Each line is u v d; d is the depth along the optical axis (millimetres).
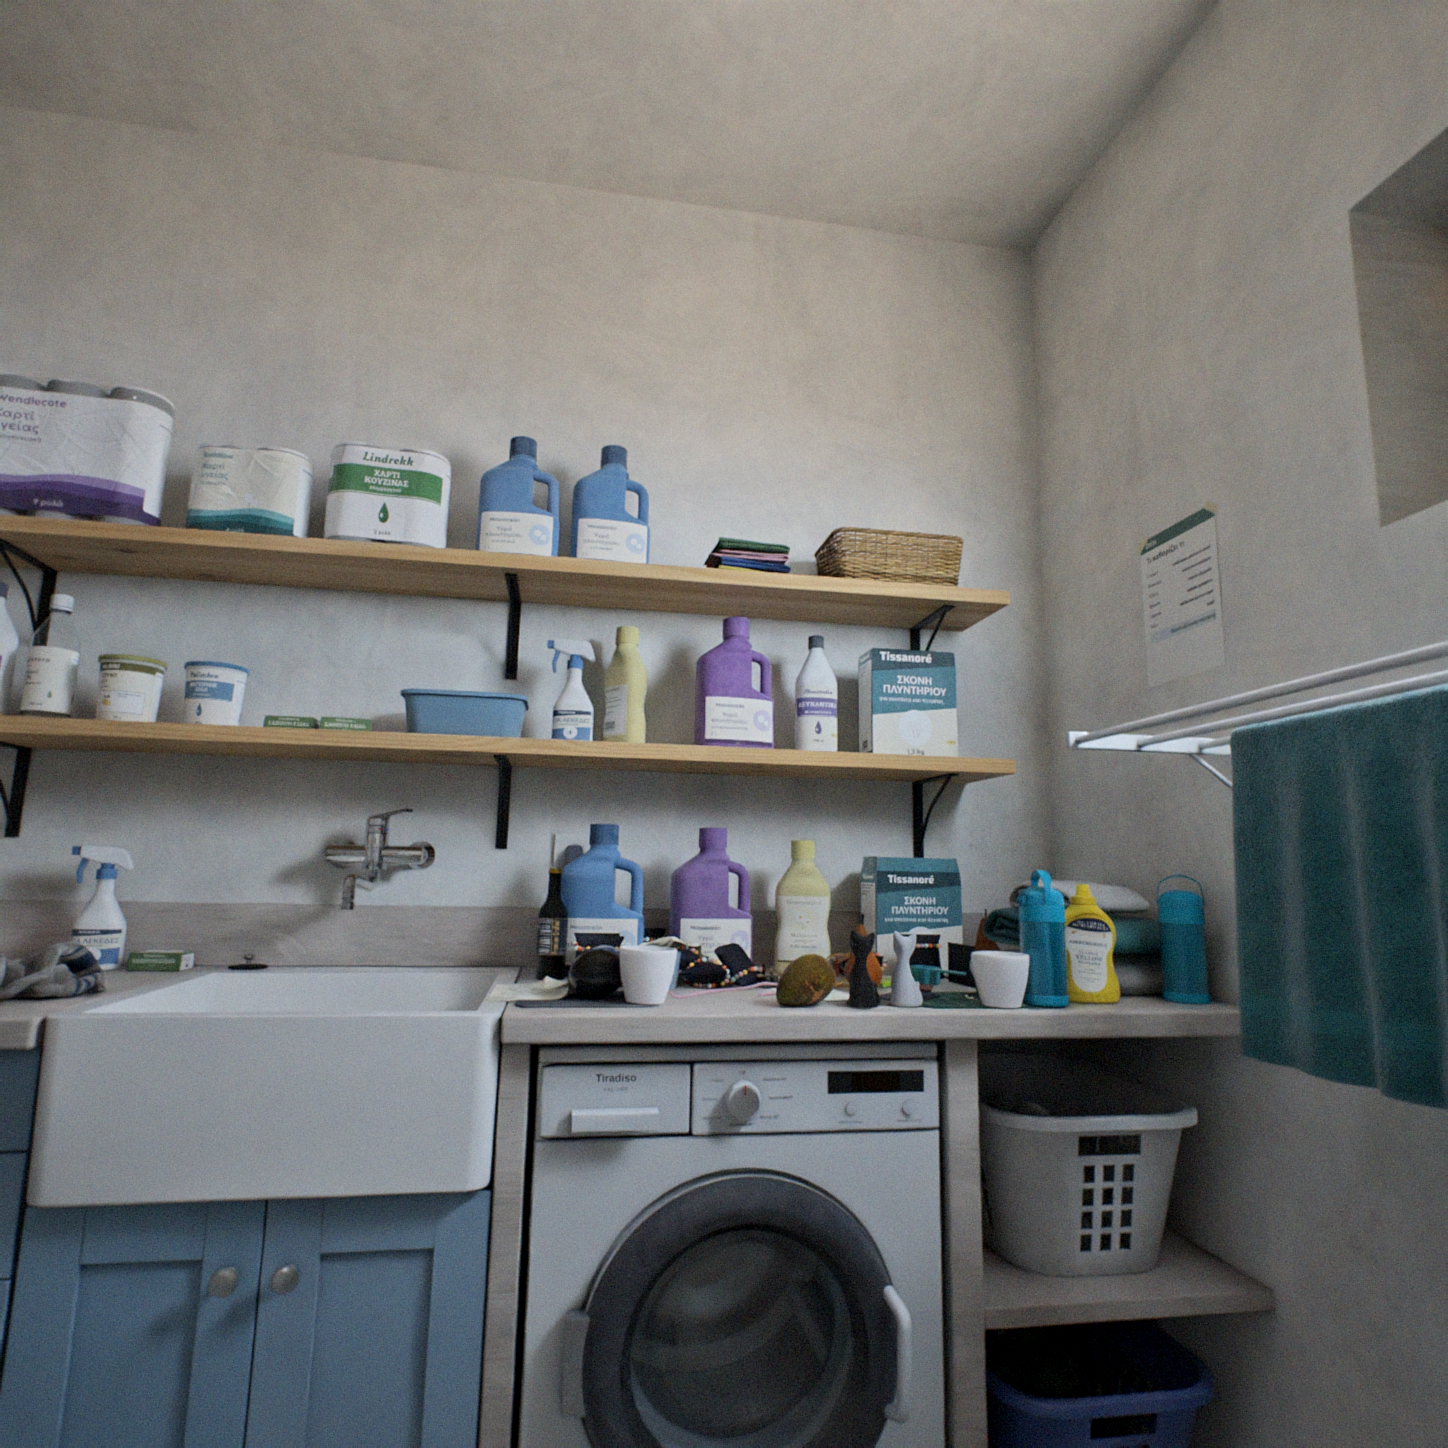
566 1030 1241
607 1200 1248
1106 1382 1639
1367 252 1340
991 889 2029
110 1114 1137
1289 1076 1376
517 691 1921
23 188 1914
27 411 1677
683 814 1939
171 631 1823
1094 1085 1748
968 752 2072
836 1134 1315
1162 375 1759
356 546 1684
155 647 1813
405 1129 1191
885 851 2001
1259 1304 1375
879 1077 1333
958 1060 1357
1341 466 1335
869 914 1858
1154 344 1789
